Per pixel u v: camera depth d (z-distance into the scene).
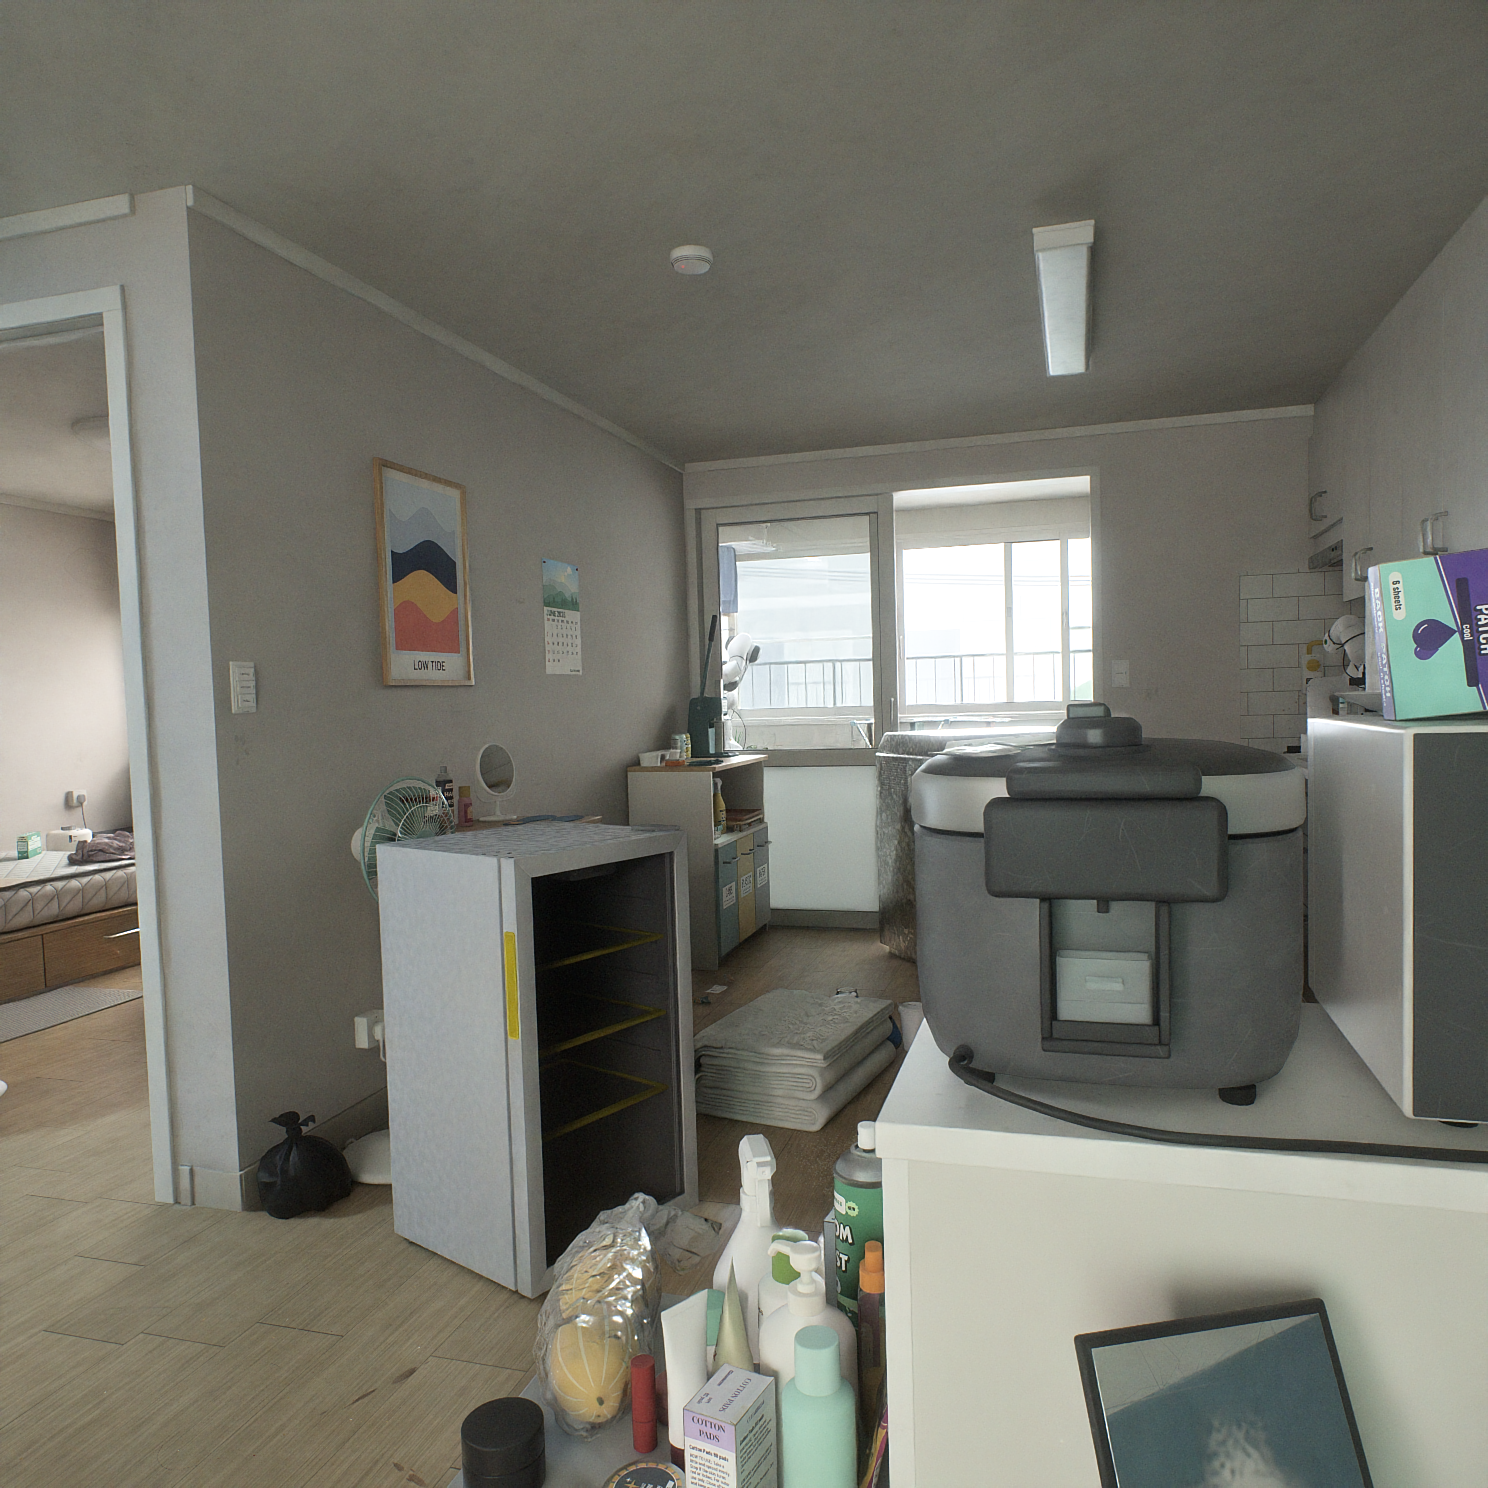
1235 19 1.929
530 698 3.909
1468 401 2.746
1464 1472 0.655
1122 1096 0.776
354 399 2.977
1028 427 4.896
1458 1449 0.655
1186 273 3.115
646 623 4.969
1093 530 4.912
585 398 4.215
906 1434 0.751
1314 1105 0.749
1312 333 3.688
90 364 3.632
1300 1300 0.633
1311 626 4.682
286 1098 2.687
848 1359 0.879
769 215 2.659
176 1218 2.505
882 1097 3.124
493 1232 2.153
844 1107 3.057
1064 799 0.723
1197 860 0.689
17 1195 2.651
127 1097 3.308
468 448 3.533
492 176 2.421
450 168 2.380
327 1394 1.845
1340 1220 0.667
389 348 3.133
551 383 4.004
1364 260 3.058
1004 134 2.304
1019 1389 0.729
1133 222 2.761
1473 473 2.719
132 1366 1.941
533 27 1.892
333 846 2.868
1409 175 2.548
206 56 1.947
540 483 4.004
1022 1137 0.715
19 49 1.911
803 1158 2.729
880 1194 0.998
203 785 2.499
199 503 2.457
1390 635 0.767
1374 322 3.593
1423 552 3.004
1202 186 2.573
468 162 2.356
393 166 2.363
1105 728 0.771
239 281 2.573
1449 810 0.668
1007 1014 0.765
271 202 2.514
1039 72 2.076
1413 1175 0.651
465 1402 1.813
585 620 4.354
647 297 3.177
